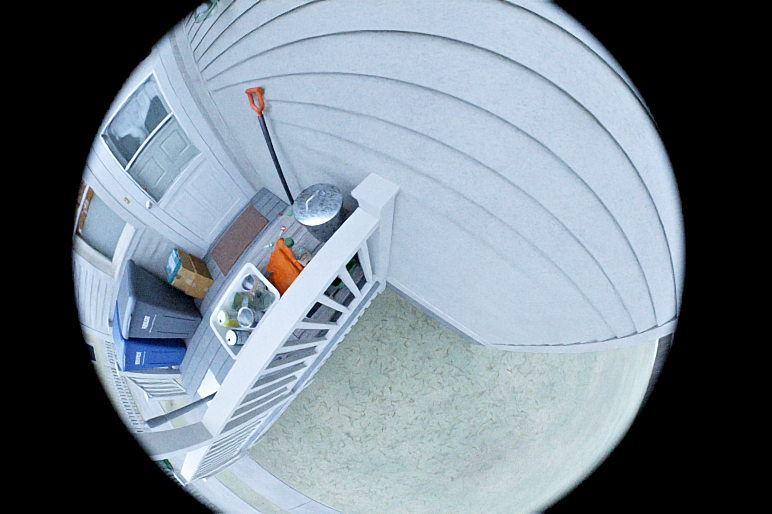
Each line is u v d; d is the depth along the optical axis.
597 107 0.070
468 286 0.807
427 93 0.278
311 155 0.743
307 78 0.371
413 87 0.282
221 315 0.534
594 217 0.204
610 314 0.255
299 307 0.519
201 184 1.191
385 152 0.485
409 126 0.367
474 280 0.746
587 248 0.253
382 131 0.432
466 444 1.248
